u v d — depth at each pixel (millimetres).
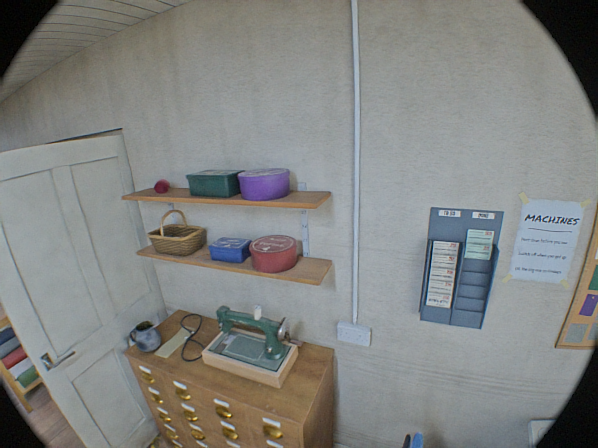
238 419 1174
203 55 1122
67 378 1255
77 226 1303
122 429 1573
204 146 1276
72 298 1303
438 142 902
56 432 1767
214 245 1257
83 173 1322
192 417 1322
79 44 1288
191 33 1107
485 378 1113
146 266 1726
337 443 1636
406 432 1397
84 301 1365
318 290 1300
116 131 1586
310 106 1028
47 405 2002
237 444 1272
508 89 766
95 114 1501
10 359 2157
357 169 1025
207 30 1076
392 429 1428
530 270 909
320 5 890
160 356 1370
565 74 673
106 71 1362
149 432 1763
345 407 1504
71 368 1279
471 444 1259
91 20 1041
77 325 1329
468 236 955
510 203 871
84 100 1503
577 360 917
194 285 1643
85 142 1302
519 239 894
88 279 1371
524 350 1005
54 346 1213
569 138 733
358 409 1471
